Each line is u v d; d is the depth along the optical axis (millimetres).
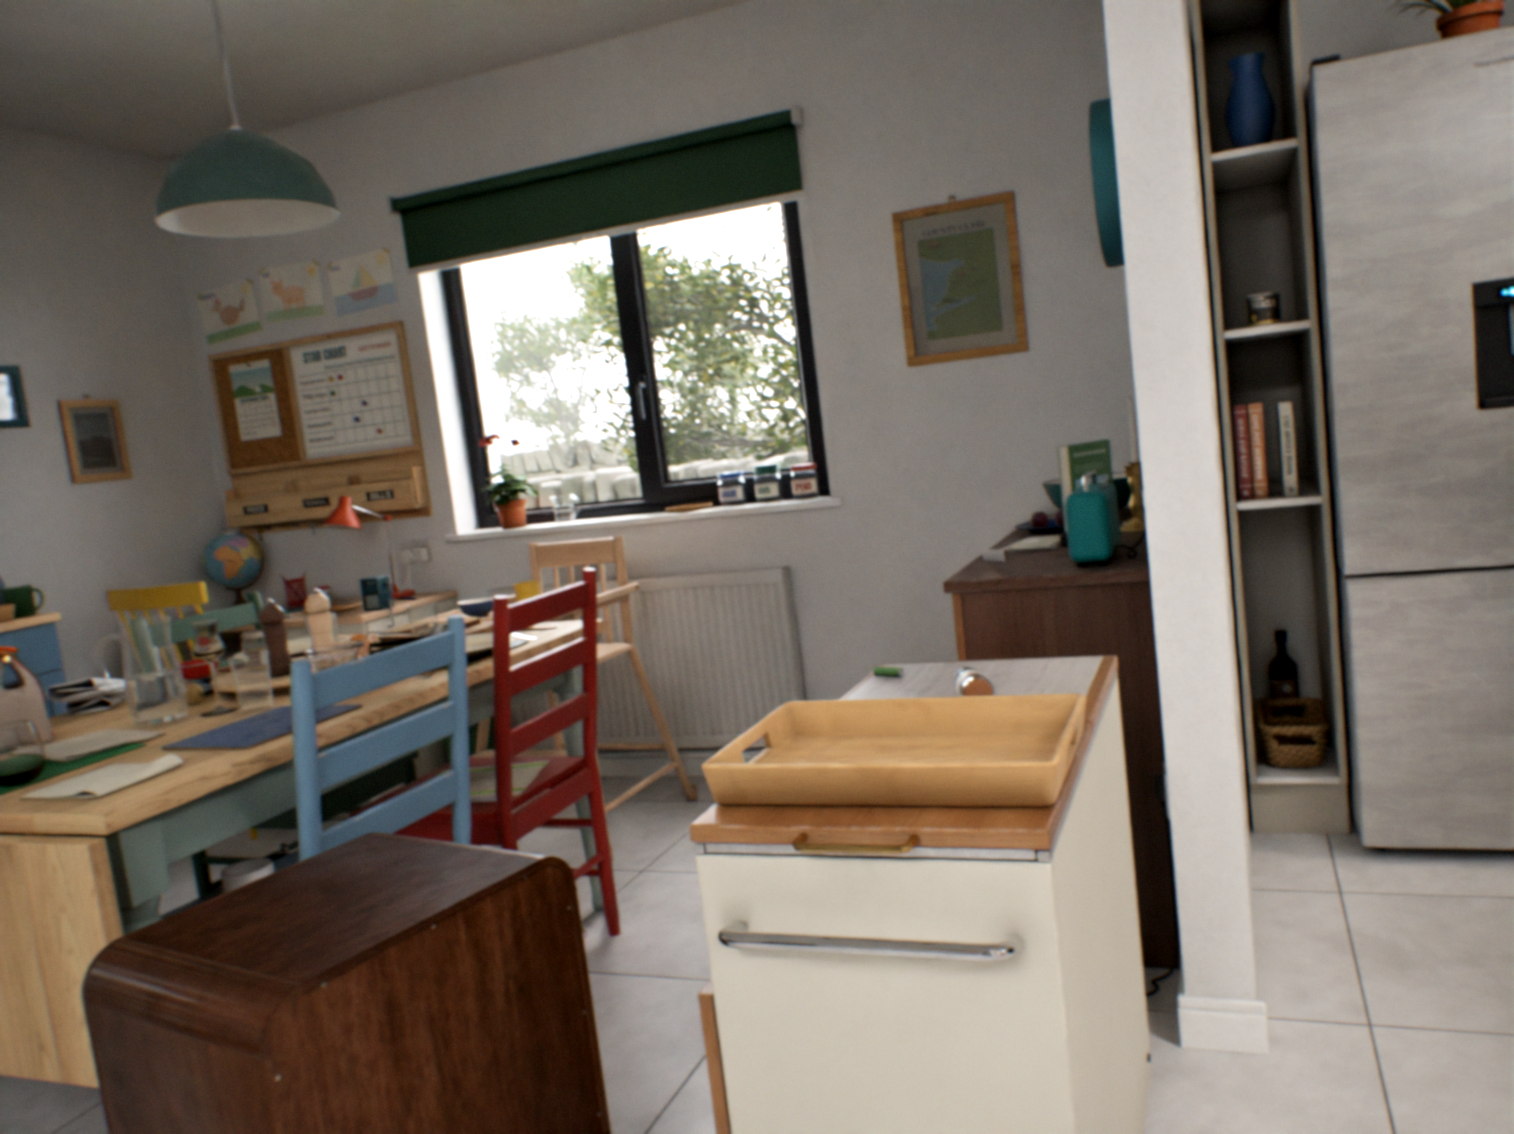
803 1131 1300
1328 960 2395
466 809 2282
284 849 3050
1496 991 2205
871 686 1848
